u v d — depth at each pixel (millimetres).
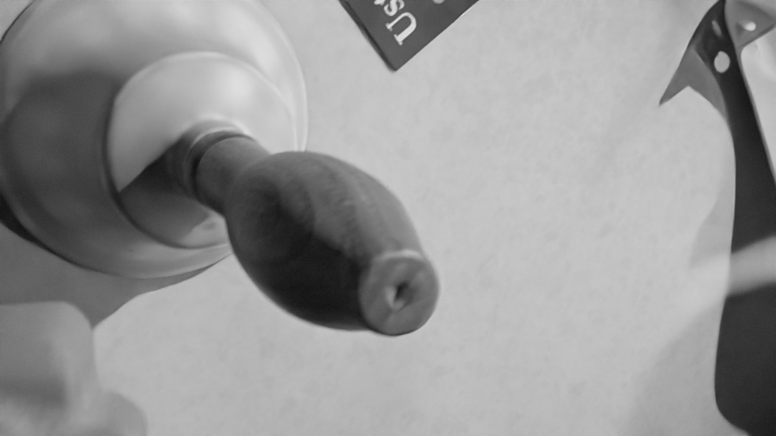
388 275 157
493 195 344
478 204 343
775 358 400
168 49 253
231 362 324
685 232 373
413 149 331
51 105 270
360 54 318
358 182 174
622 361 375
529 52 338
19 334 115
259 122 252
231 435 329
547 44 339
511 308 355
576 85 346
